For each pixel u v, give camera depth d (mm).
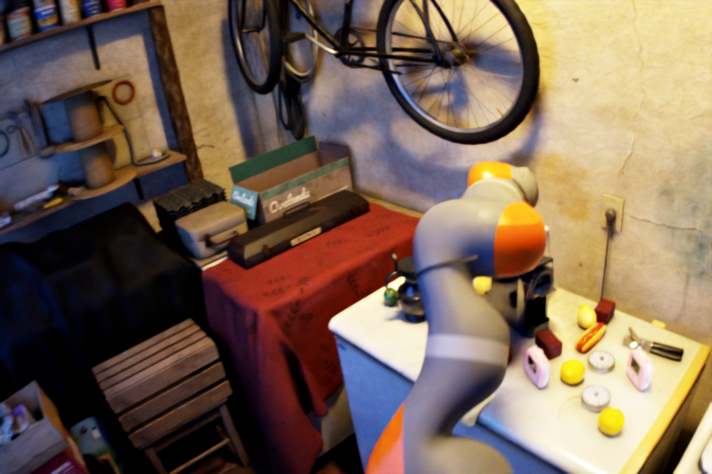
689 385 1229
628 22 1268
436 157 2124
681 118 1271
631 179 1485
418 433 745
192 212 2373
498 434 1283
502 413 1287
